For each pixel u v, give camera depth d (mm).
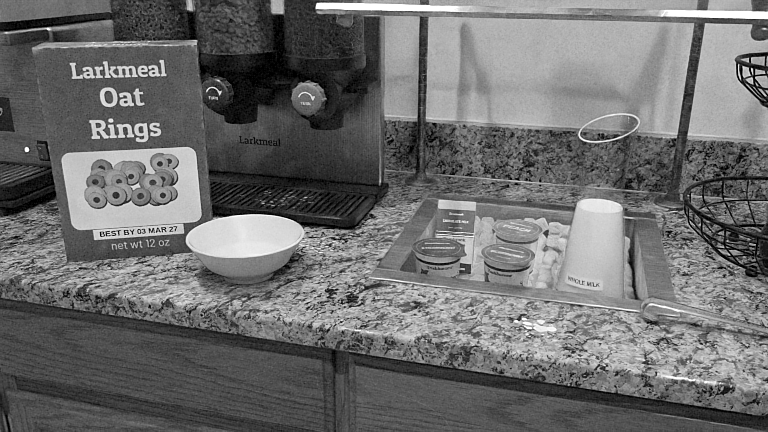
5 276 900
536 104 1274
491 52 1265
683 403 693
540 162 1277
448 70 1298
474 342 748
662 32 1177
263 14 1077
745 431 706
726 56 1162
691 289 872
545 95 1264
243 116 1131
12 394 1000
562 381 721
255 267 844
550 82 1254
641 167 1231
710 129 1207
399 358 767
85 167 904
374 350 772
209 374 877
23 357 959
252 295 851
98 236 939
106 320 902
